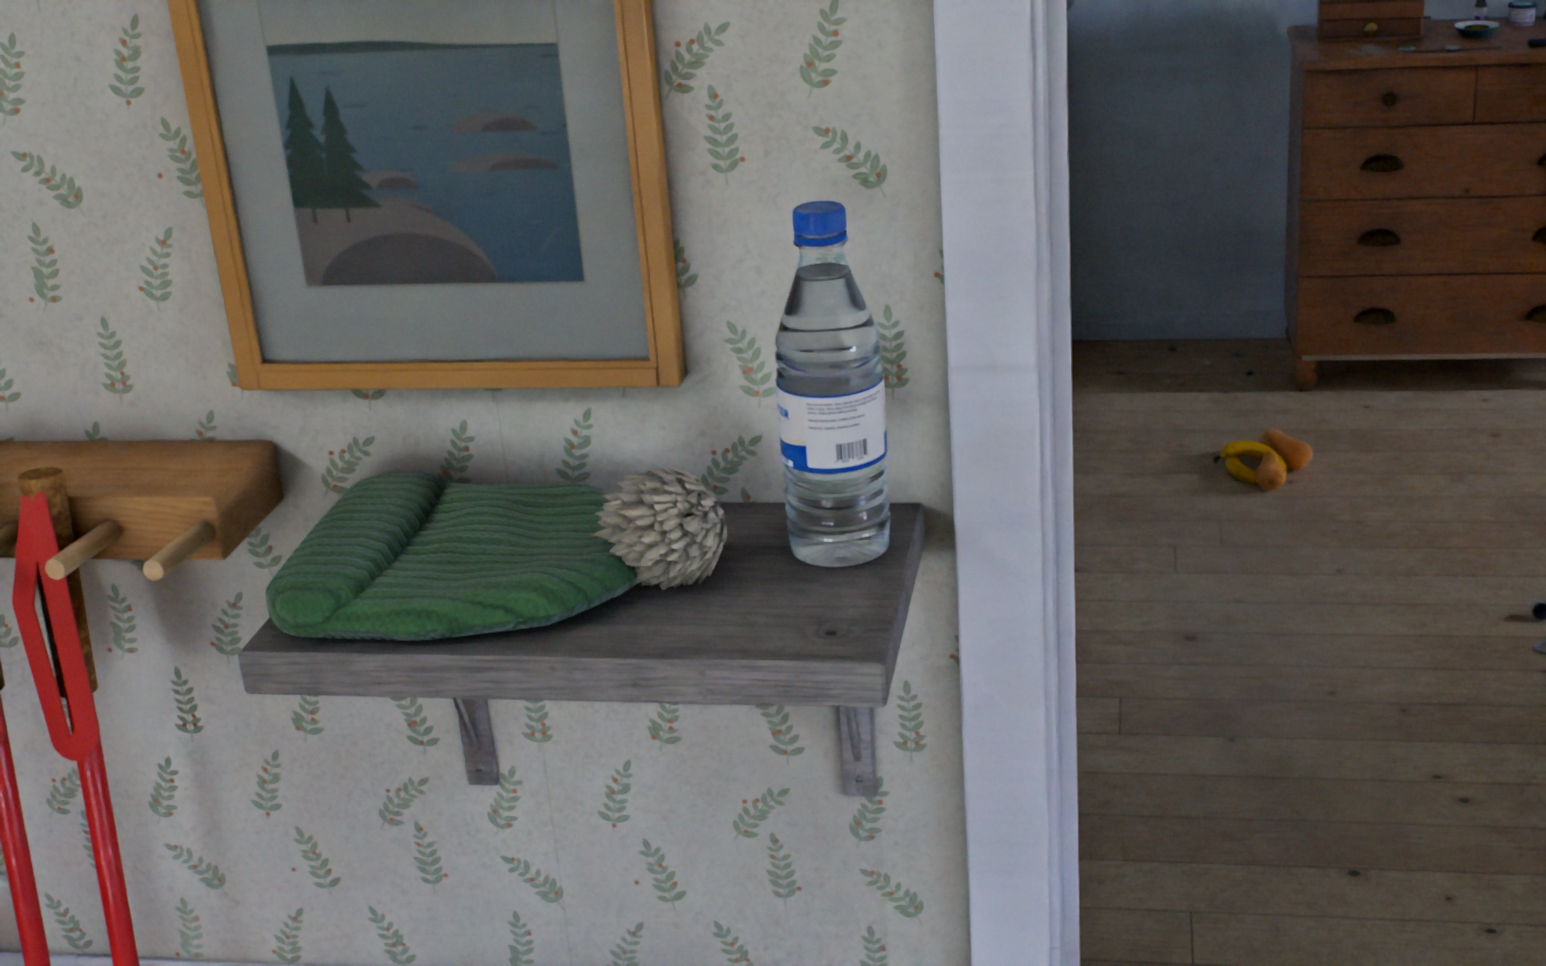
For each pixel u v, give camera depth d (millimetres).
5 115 1291
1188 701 3730
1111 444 4909
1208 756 3547
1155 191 5443
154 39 1254
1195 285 5526
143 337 1338
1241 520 4450
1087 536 4429
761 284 1251
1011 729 1332
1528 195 4837
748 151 1219
